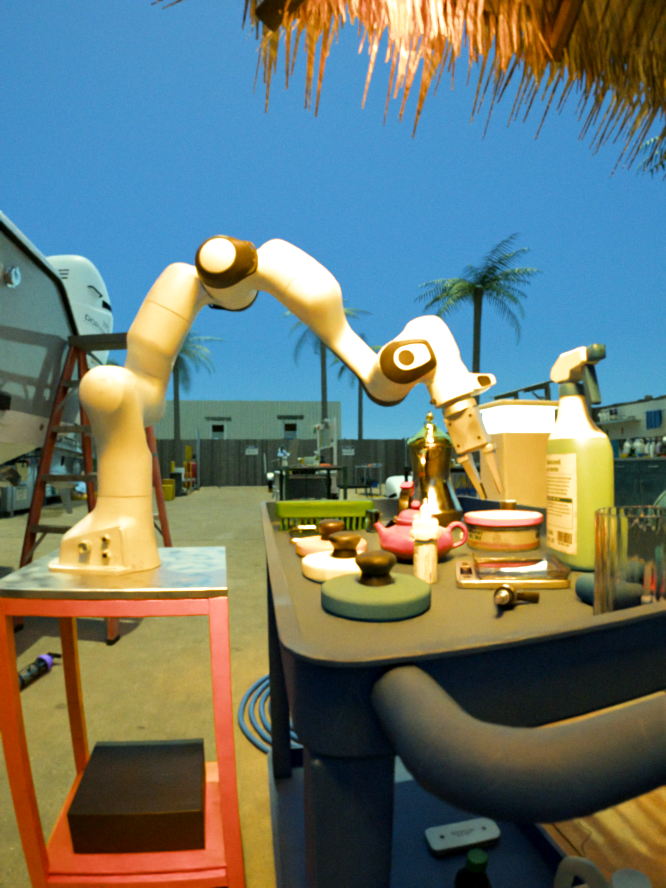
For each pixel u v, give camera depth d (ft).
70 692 3.099
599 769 0.372
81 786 2.475
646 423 19.467
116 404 2.524
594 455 1.663
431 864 2.199
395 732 0.520
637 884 1.078
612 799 0.367
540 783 0.373
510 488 5.265
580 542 1.660
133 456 2.726
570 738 0.403
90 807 2.289
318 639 1.129
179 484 40.171
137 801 2.408
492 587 1.526
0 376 6.529
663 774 0.376
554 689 0.700
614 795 0.365
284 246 2.812
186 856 2.294
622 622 0.708
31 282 7.162
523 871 2.052
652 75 4.597
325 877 0.635
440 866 2.176
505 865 2.120
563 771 0.373
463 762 0.414
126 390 2.566
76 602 2.176
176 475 40.046
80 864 2.102
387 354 2.738
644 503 17.774
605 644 0.721
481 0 4.009
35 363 7.696
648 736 0.395
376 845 0.654
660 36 4.201
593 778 0.368
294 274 2.753
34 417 7.873
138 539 2.697
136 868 2.145
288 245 2.837
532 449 5.350
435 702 0.522
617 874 1.141
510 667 0.689
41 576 2.382
